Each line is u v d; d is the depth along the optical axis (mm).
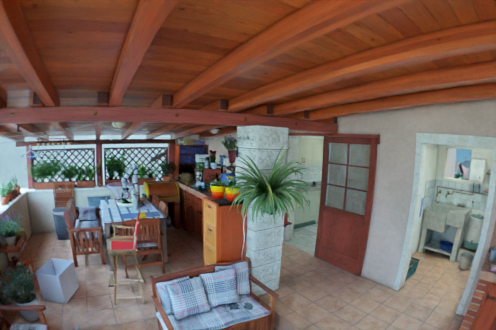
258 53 1249
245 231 3063
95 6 824
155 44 1298
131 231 3286
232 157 3125
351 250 3679
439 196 4246
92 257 3758
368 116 3414
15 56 852
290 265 4004
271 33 1150
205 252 3169
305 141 6004
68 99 2185
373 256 3377
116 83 1573
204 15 1037
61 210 4229
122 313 2488
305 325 2485
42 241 3992
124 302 2709
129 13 937
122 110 2273
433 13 818
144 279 3150
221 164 5500
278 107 3056
